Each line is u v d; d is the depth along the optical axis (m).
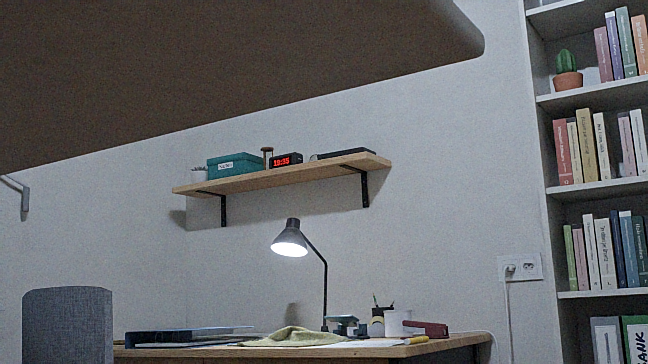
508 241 2.168
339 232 2.522
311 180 2.615
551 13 1.963
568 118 1.898
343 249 2.501
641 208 1.948
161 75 0.126
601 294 1.744
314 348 1.702
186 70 0.124
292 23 0.106
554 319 1.788
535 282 2.100
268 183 2.638
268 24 0.106
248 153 2.634
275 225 2.691
